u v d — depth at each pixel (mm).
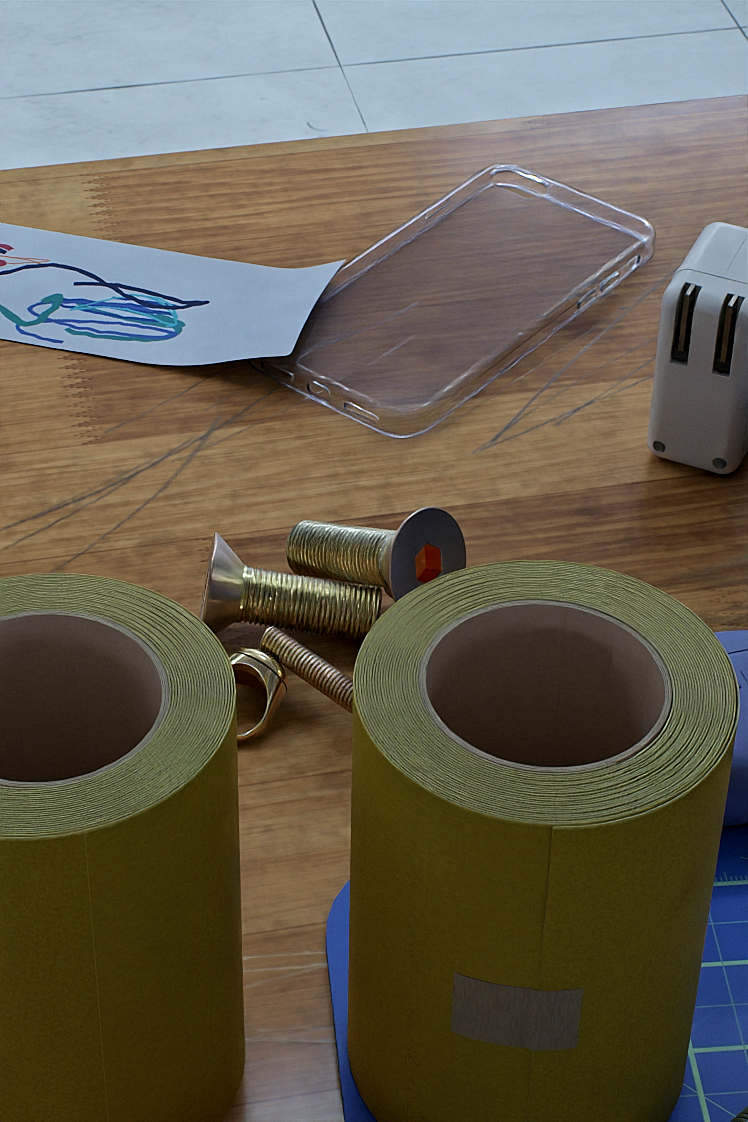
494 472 766
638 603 541
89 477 761
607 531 746
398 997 545
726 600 724
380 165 895
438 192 882
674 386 749
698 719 515
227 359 795
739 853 645
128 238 858
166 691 523
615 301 834
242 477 762
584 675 551
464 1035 538
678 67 2462
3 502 751
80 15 2520
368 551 697
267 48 2477
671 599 542
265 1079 594
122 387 795
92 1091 544
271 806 660
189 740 513
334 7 2541
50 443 773
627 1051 545
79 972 519
